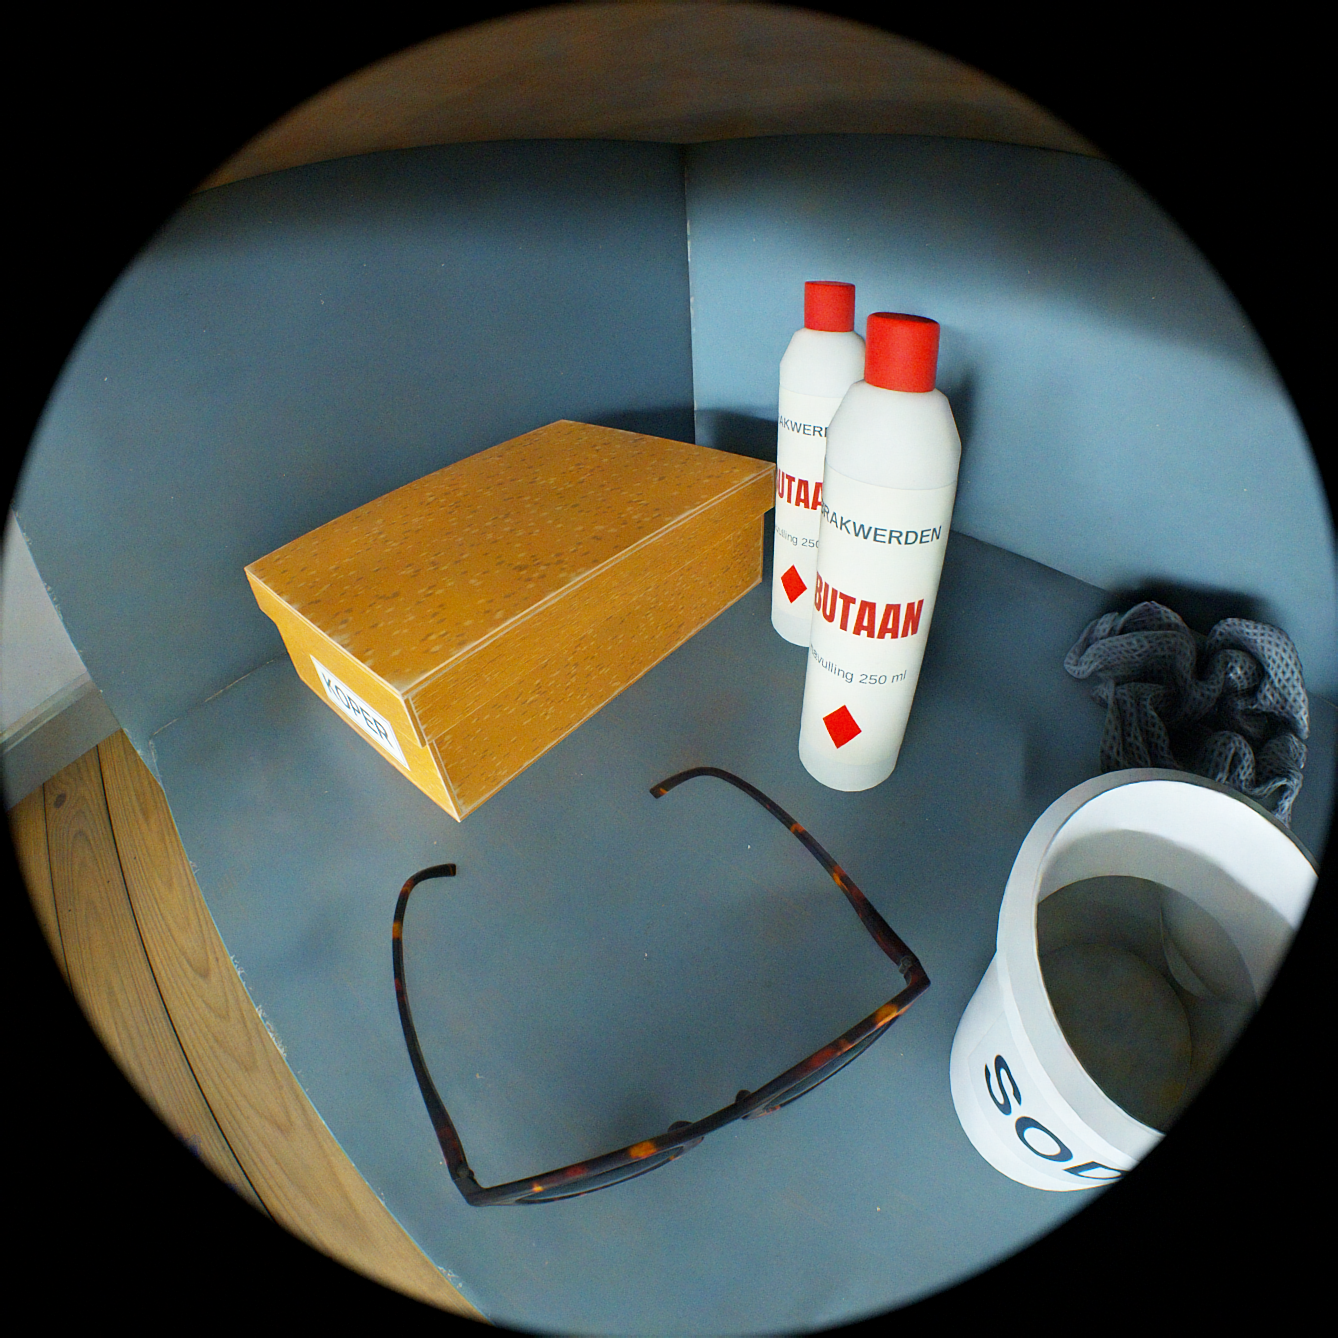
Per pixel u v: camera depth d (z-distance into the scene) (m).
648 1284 0.129
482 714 0.260
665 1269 0.133
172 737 0.319
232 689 0.353
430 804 0.280
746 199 0.424
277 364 0.302
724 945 0.223
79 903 0.589
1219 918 0.150
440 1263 0.130
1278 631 0.248
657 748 0.303
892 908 0.229
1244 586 0.313
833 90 0.215
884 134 0.325
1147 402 0.312
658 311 0.497
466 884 0.246
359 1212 0.373
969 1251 0.124
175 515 0.292
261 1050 0.485
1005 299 0.344
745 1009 0.202
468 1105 0.175
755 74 0.196
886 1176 0.151
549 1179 0.123
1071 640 0.352
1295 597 0.285
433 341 0.371
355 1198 0.383
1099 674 0.298
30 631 0.693
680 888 0.243
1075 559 0.403
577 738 0.310
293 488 0.344
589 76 0.191
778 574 0.342
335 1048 0.188
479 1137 0.167
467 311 0.378
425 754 0.250
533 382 0.443
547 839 0.264
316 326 0.309
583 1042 0.195
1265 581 0.300
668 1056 0.190
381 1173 0.153
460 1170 0.126
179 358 0.255
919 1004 0.197
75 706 0.787
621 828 0.267
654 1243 0.140
